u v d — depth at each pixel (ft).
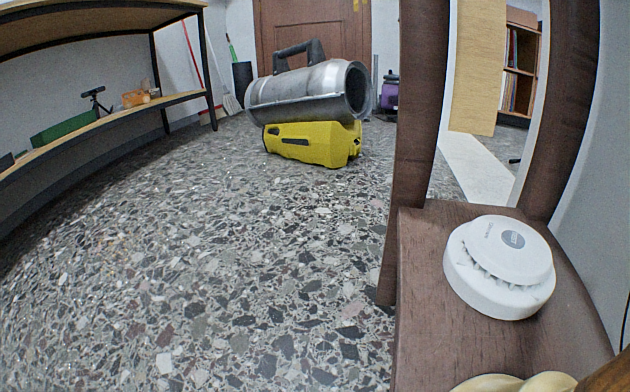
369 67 6.399
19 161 1.228
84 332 0.888
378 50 6.096
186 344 0.986
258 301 1.258
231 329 1.093
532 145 0.988
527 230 0.519
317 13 5.858
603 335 0.276
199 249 1.631
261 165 2.952
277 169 2.819
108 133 3.647
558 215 0.787
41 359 0.591
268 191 2.358
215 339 1.033
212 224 1.900
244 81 6.839
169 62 4.813
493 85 3.615
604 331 0.283
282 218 1.953
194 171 2.922
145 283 1.313
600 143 0.503
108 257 1.494
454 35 3.278
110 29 2.712
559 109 0.524
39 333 0.732
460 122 4.208
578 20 0.319
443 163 2.878
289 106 2.563
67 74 2.361
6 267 1.092
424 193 0.812
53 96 2.217
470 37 3.287
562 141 0.553
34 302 0.918
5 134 1.426
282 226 1.860
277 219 1.943
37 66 1.683
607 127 0.452
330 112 2.323
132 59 3.731
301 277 1.413
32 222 1.899
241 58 7.103
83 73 2.696
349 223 1.867
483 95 3.785
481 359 0.359
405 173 0.791
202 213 2.048
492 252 0.471
